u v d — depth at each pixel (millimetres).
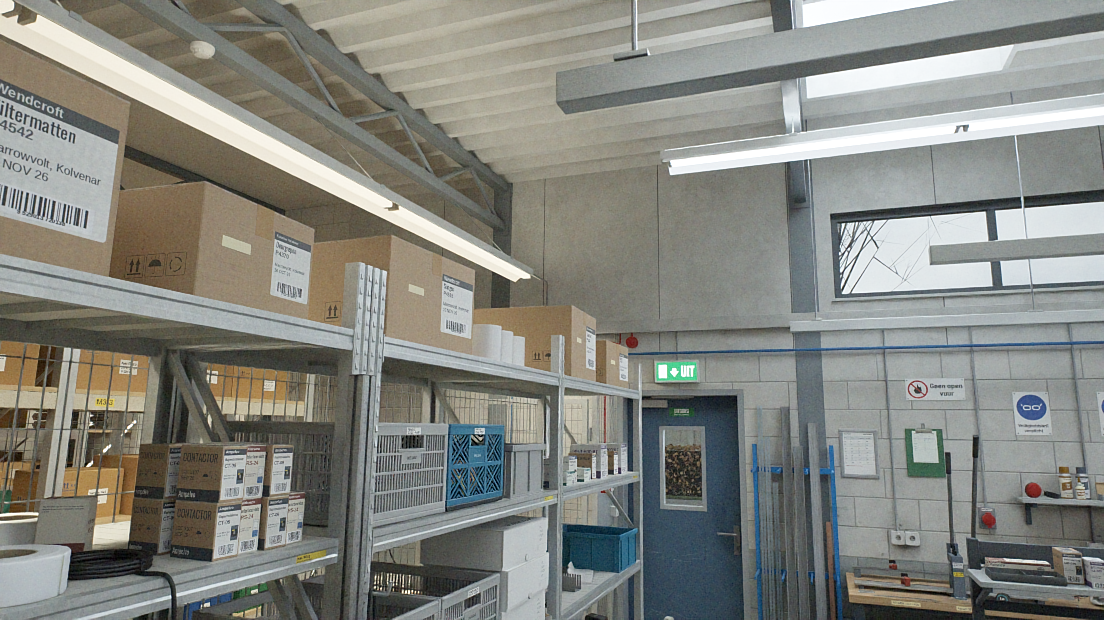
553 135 5214
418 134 5024
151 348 1680
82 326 1356
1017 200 4838
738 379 5246
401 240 1745
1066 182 4689
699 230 5544
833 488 4837
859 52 1216
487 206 6284
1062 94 4524
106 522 3474
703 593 5227
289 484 1341
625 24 3915
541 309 2922
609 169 5908
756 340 5245
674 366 5373
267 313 1262
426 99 4705
